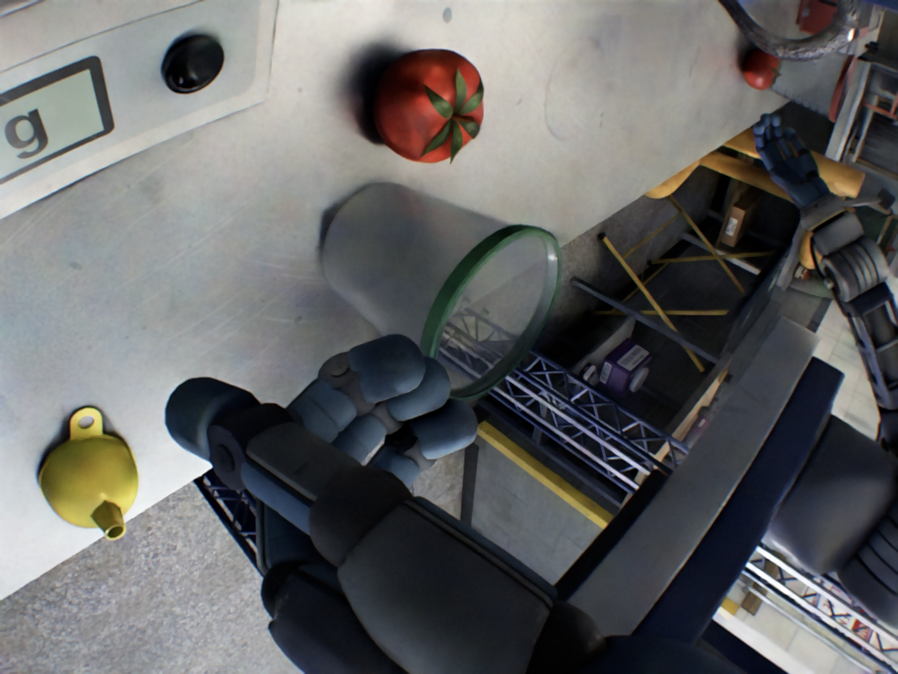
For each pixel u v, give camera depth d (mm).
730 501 368
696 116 569
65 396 217
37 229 177
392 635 73
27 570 238
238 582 1982
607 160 464
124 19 126
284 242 268
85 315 209
